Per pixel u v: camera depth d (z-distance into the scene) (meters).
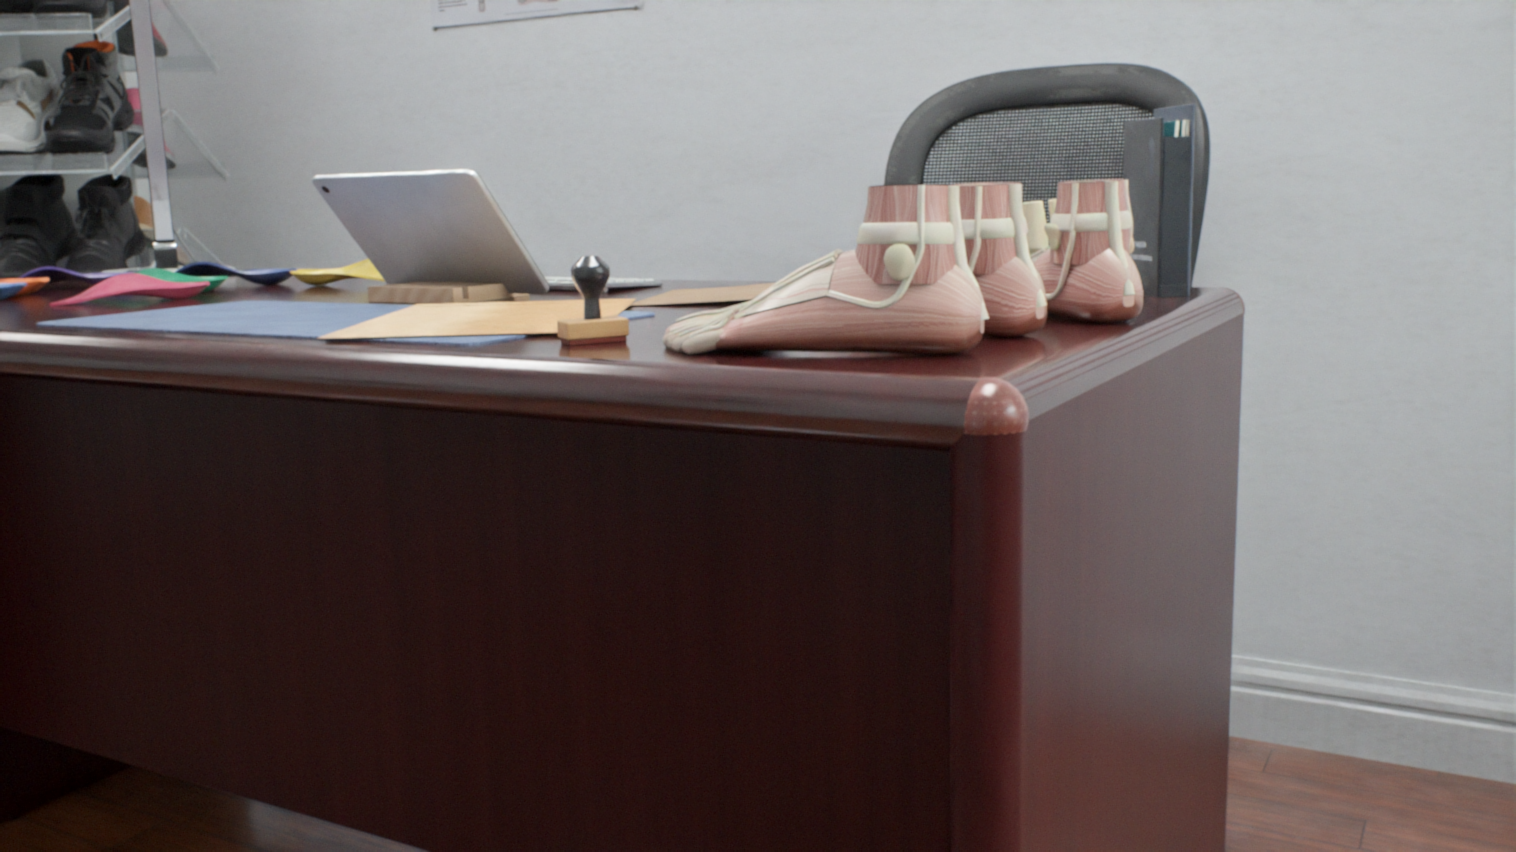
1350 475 2.011
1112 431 0.958
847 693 1.107
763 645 1.140
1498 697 1.954
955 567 0.803
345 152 2.893
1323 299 1.990
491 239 1.425
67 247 2.359
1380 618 2.023
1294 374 2.026
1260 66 1.980
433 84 2.745
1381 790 1.945
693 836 1.211
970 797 0.818
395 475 1.323
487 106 2.687
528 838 1.313
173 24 3.089
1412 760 2.018
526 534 1.251
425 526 1.314
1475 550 1.945
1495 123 1.846
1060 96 2.016
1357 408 1.991
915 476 1.044
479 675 1.310
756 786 1.168
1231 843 1.801
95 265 2.223
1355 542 2.023
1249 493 2.087
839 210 2.348
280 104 2.964
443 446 1.285
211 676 1.517
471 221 1.414
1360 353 1.977
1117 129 1.962
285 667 1.452
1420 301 1.927
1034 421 0.801
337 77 2.869
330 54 2.869
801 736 1.136
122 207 2.326
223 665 1.504
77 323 1.285
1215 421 1.286
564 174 2.622
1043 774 0.862
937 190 0.879
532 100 2.631
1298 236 1.992
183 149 3.140
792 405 0.835
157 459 1.502
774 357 0.912
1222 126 2.019
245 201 3.068
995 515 0.784
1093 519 0.929
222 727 1.522
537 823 1.304
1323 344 2.000
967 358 0.881
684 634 1.180
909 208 0.876
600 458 1.194
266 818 1.946
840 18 2.289
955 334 0.879
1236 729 2.140
